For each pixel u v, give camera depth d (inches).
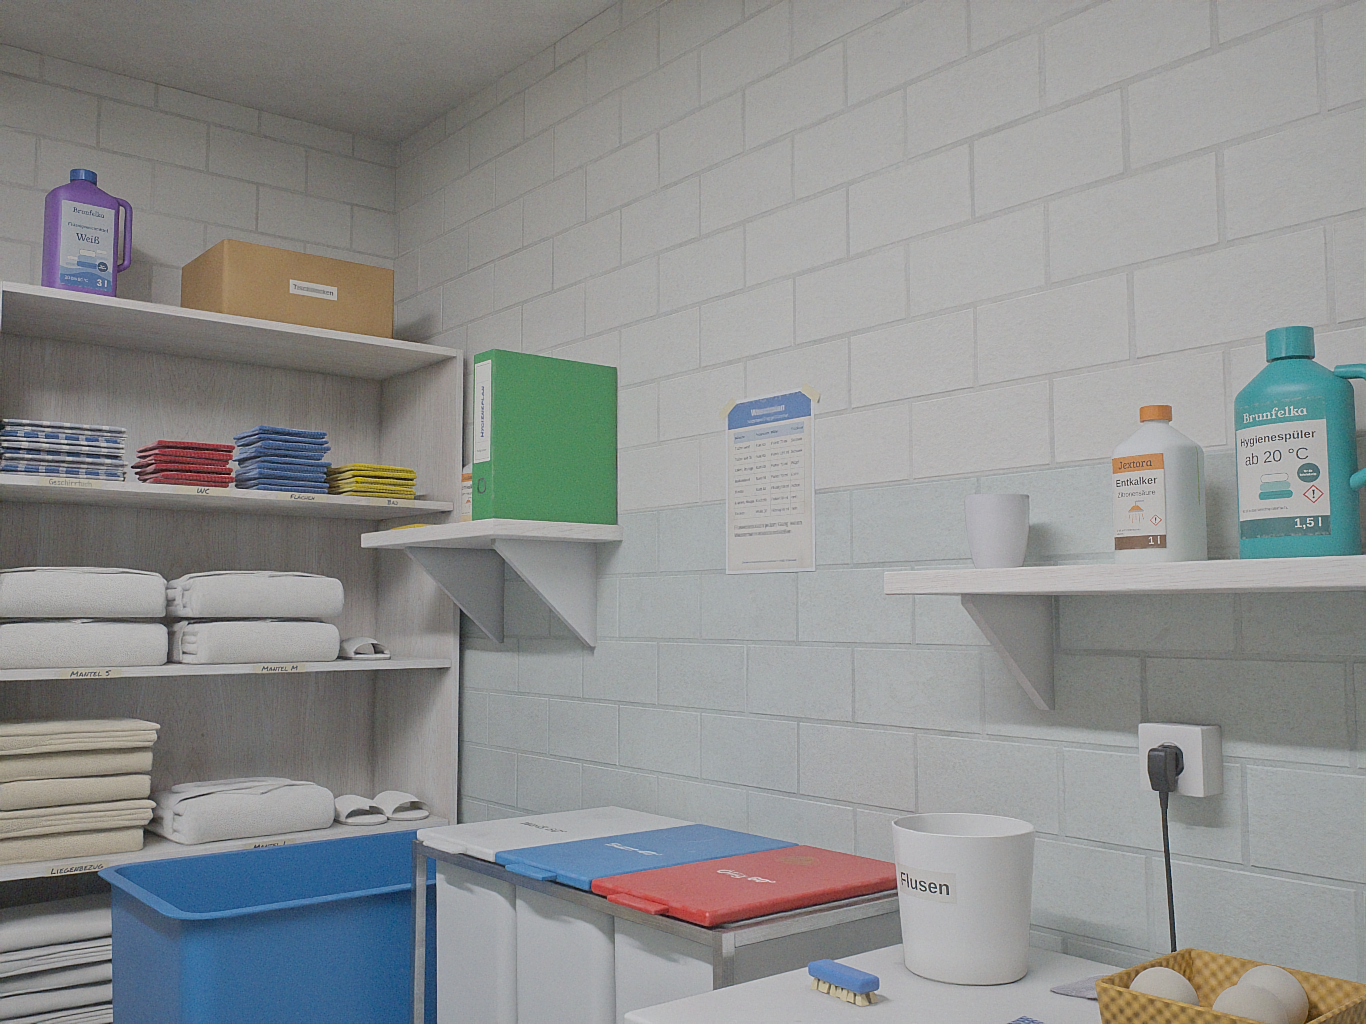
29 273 108.78
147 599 97.19
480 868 76.46
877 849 74.96
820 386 80.82
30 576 93.91
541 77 109.99
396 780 120.31
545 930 72.19
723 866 70.50
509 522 90.33
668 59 95.51
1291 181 57.60
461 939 79.66
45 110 110.48
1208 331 60.37
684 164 93.24
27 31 106.37
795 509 81.92
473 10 102.70
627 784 94.67
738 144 88.50
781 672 82.23
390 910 85.43
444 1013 81.01
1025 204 69.16
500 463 90.98
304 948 81.55
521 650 107.43
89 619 96.76
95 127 113.05
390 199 131.26
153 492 97.72
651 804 92.24
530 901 73.54
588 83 103.97
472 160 118.91
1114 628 63.45
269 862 99.22
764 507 84.27
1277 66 58.41
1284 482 51.67
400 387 124.15
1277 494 51.88
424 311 125.02
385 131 128.41
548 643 104.19
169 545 113.39
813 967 55.41
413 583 119.73
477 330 116.41
